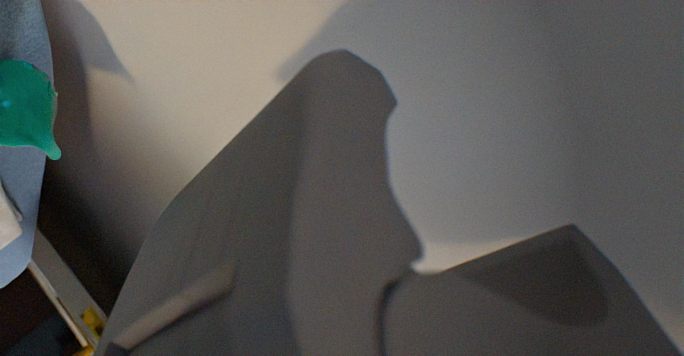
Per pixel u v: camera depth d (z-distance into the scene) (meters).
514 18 0.126
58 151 0.290
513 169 0.151
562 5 0.117
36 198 0.491
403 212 0.077
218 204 0.101
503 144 0.148
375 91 0.109
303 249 0.062
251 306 0.062
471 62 0.141
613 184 0.132
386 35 0.157
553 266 0.108
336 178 0.075
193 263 0.093
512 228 0.164
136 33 0.300
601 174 0.133
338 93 0.093
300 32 0.186
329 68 0.103
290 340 0.055
